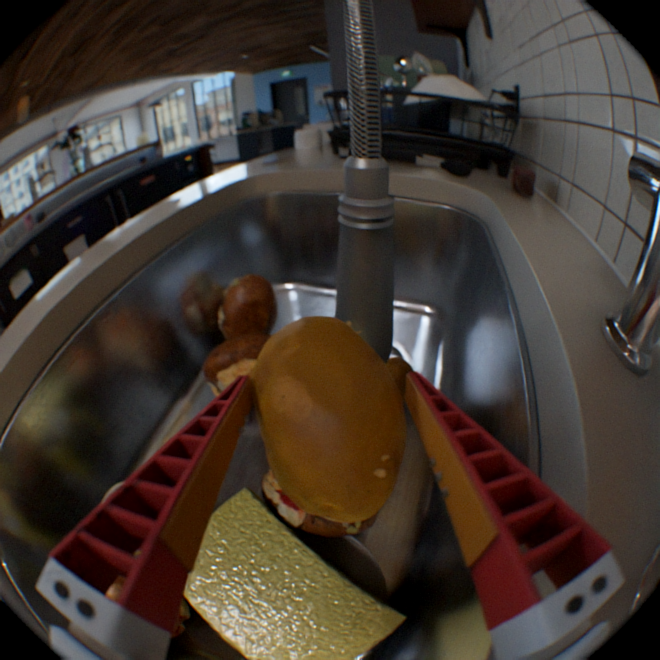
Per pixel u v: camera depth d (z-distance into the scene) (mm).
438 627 92
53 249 962
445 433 71
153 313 321
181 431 72
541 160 359
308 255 533
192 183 1956
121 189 1311
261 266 544
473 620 68
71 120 2989
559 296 144
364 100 88
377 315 155
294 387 99
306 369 103
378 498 89
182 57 2190
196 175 1933
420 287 495
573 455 78
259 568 165
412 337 470
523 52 245
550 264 176
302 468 90
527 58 244
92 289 230
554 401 111
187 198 370
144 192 1503
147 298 307
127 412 291
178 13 866
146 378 322
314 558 173
